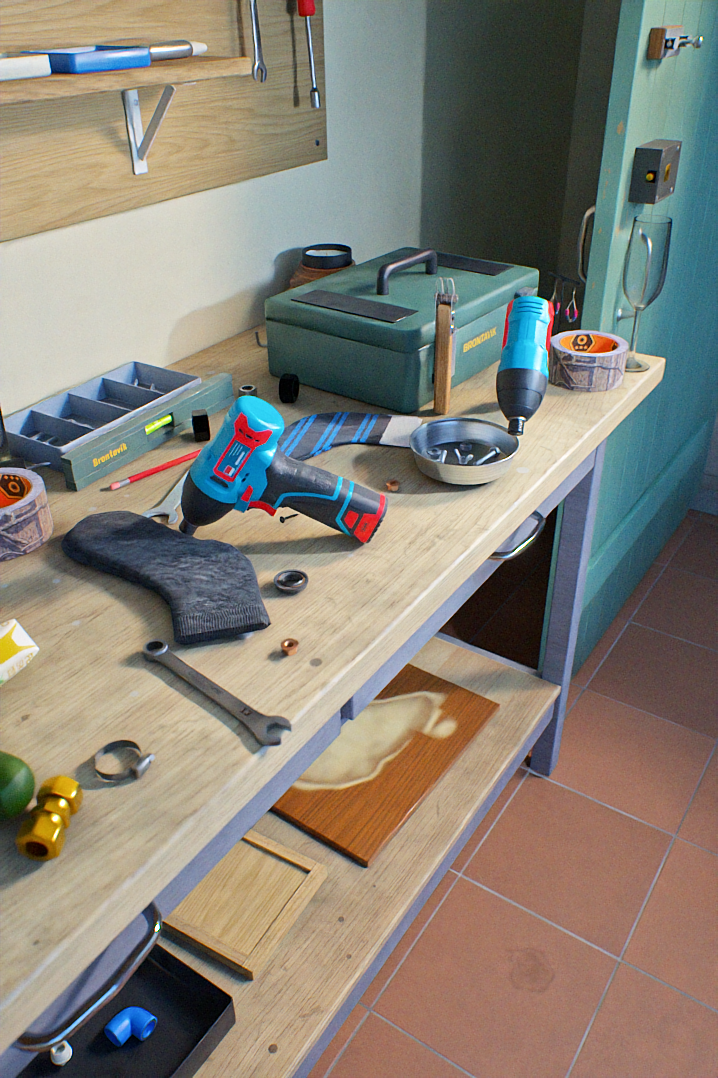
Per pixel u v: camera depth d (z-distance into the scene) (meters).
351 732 1.555
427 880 1.325
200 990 1.163
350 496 0.892
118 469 1.079
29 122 1.050
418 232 1.891
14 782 0.601
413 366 1.168
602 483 1.761
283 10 1.344
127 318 1.285
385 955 1.288
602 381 1.253
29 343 1.158
